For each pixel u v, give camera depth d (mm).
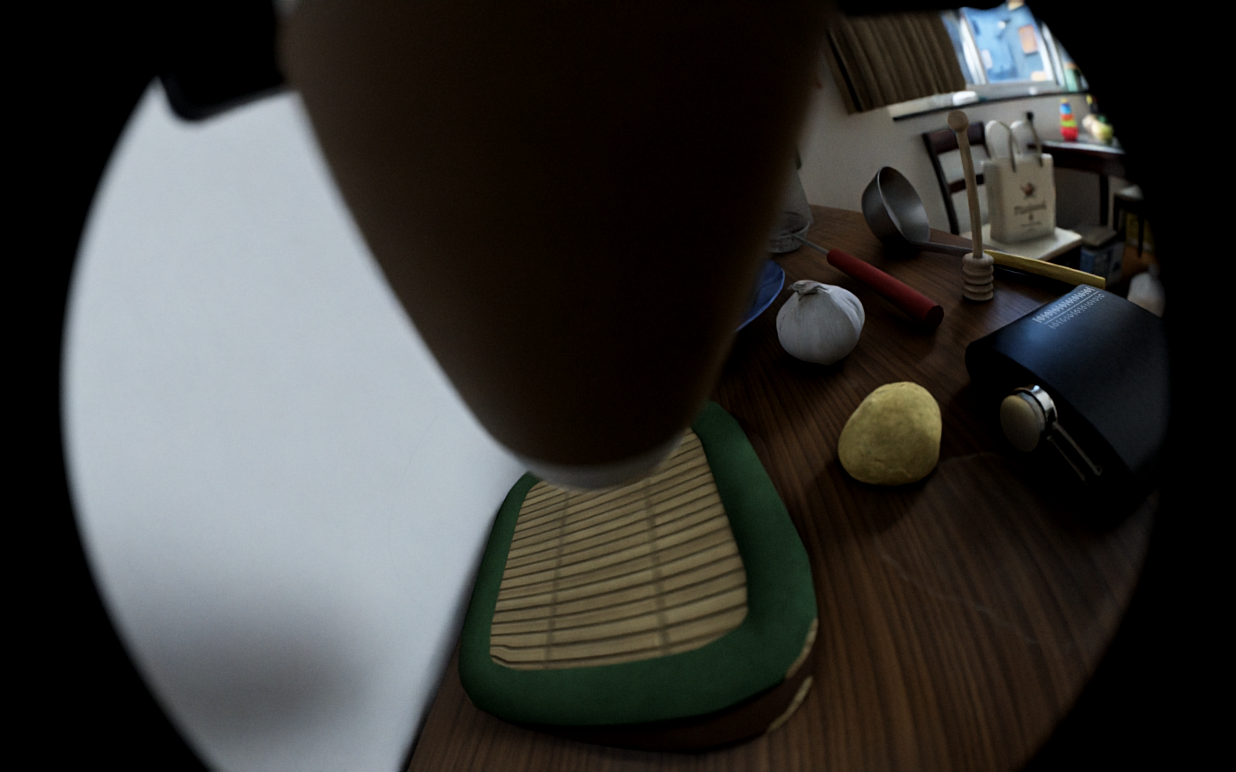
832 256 209
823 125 801
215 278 70
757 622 72
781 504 100
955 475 72
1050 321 55
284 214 104
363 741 62
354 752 55
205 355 65
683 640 79
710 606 84
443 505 164
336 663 75
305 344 113
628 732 62
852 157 837
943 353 109
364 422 136
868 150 800
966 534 57
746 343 216
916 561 63
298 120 104
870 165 831
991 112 470
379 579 113
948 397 93
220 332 73
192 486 51
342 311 136
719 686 62
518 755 65
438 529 155
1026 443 52
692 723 58
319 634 76
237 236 79
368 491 126
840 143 821
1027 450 51
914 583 59
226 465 67
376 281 161
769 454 132
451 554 155
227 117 57
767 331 214
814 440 123
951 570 54
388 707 82
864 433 91
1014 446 58
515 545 152
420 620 121
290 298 108
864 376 132
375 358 151
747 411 162
